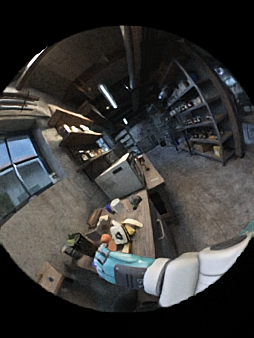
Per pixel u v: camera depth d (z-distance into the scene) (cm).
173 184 158.0
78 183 68.9
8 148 27.3
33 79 30.5
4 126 19.3
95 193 81.5
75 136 71.4
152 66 112.9
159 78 115.5
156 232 34.2
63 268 20.0
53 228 32.4
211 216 61.4
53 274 9.1
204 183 105.1
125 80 138.9
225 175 80.3
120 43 41.3
